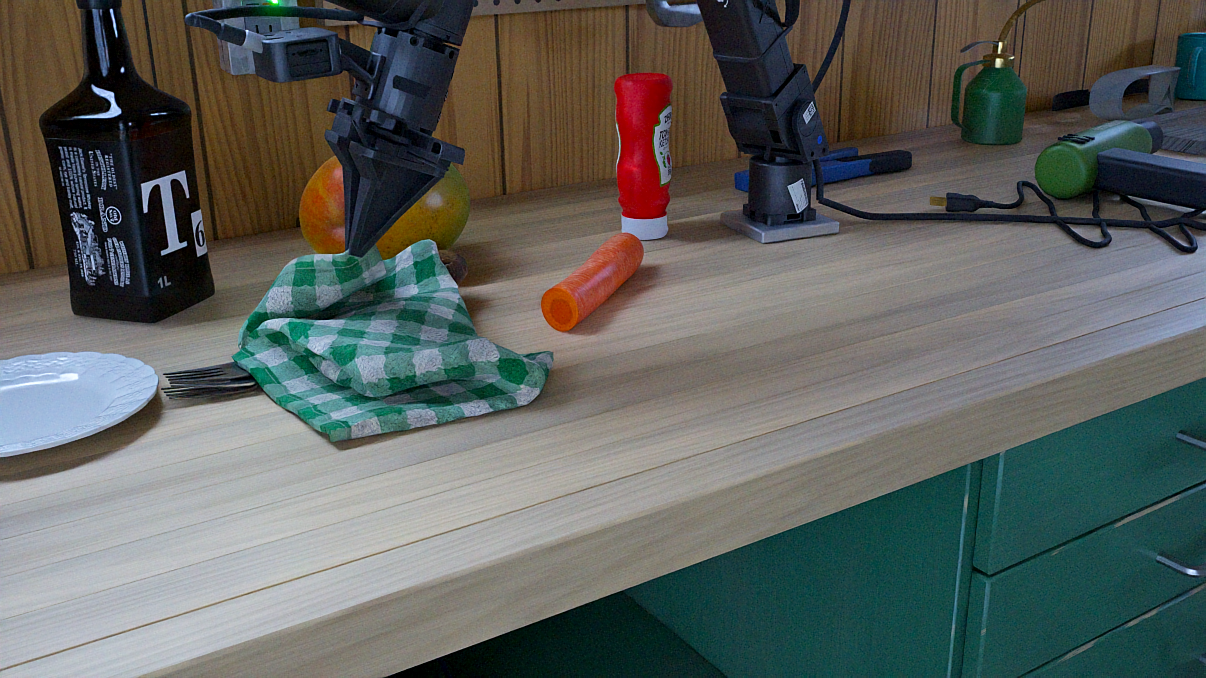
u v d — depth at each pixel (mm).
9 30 1026
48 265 1097
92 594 567
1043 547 889
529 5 1256
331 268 822
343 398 767
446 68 786
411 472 683
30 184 1070
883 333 886
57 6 1041
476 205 1288
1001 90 1518
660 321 920
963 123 1568
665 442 714
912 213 1189
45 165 1072
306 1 1156
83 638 533
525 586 604
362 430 720
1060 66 1787
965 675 903
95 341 902
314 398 770
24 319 954
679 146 1447
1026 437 803
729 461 688
